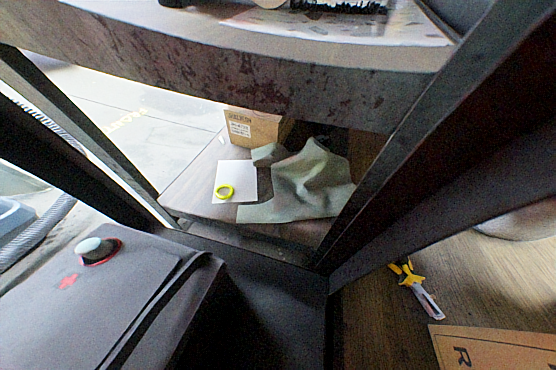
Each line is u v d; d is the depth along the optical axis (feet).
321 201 1.595
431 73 0.417
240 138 2.012
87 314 0.580
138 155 2.559
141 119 3.121
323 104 0.515
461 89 0.420
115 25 0.535
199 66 0.538
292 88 0.506
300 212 1.495
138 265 0.660
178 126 3.074
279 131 1.814
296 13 0.810
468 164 0.395
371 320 1.124
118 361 0.459
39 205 2.007
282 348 0.996
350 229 0.709
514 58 0.278
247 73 0.511
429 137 0.370
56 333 0.582
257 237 1.481
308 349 1.000
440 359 1.040
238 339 1.010
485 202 0.356
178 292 0.635
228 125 1.933
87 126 1.053
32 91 0.828
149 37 0.527
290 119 2.128
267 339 1.014
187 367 0.709
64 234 1.821
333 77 0.461
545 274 1.395
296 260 1.725
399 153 0.558
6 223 1.549
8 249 1.484
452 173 0.418
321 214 1.508
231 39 0.542
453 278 1.317
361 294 1.204
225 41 0.525
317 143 1.889
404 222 0.554
